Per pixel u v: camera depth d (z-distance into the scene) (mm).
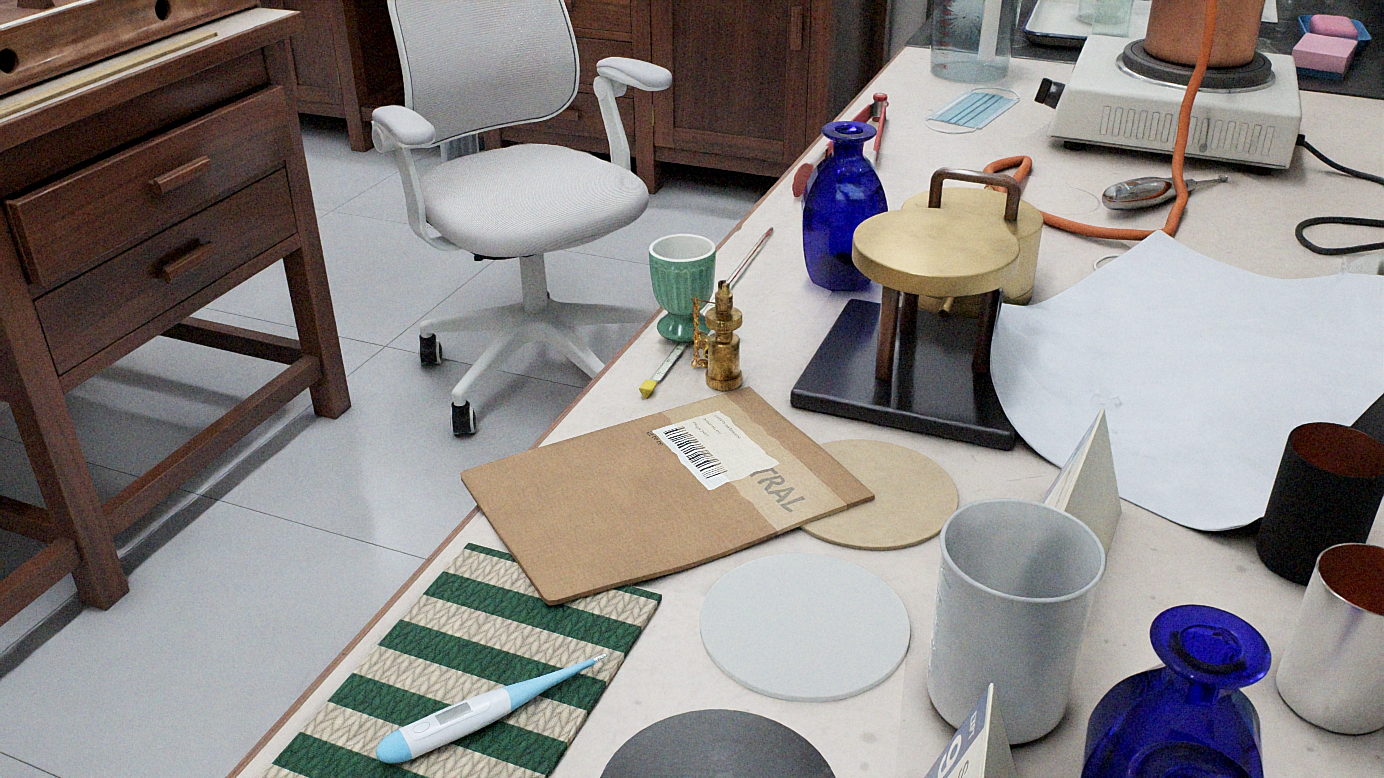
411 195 2148
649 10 3108
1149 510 699
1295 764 535
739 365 819
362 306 2802
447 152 2441
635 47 3176
